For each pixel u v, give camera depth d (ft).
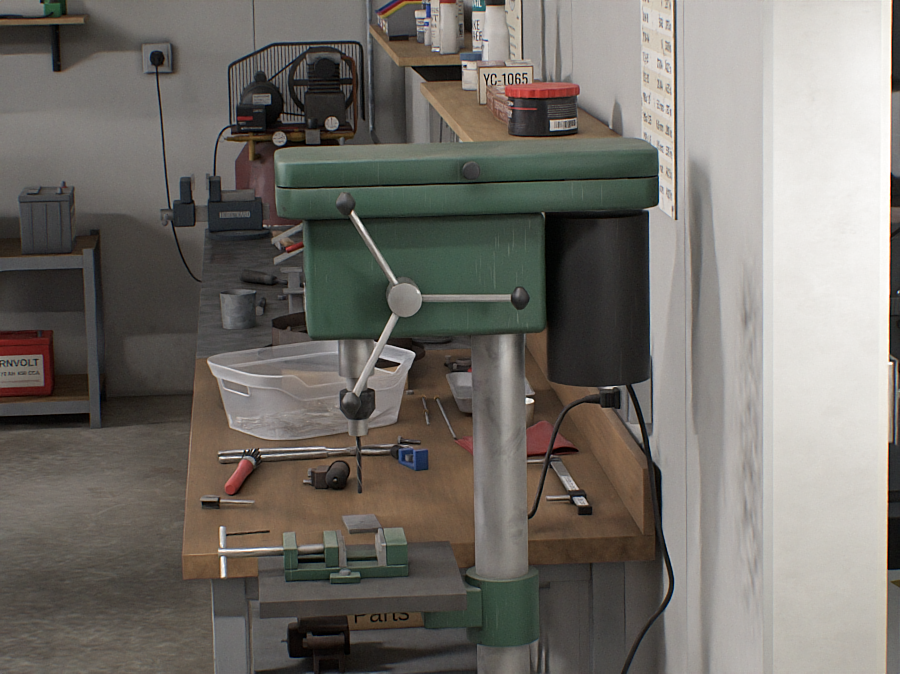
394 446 14.822
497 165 11.328
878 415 10.409
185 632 22.240
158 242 31.953
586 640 16.177
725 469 11.233
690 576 12.232
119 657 21.574
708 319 11.521
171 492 27.248
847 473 10.439
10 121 31.568
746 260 10.603
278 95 30.258
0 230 31.780
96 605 23.117
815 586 10.509
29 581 23.947
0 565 24.523
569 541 13.014
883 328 10.350
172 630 22.306
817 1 10.110
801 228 10.256
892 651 12.986
